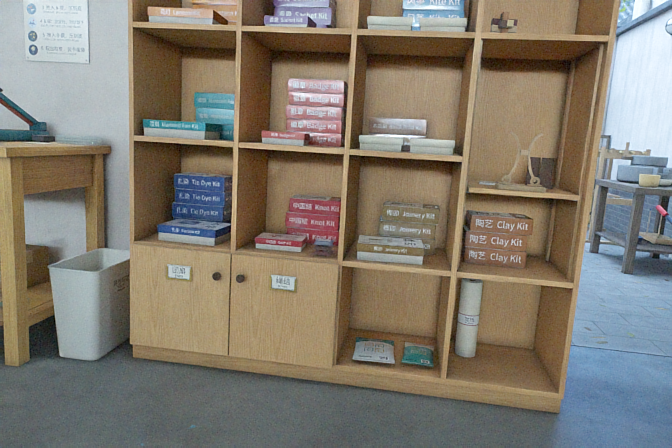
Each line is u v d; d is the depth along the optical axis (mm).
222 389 1813
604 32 1616
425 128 1922
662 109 5008
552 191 1756
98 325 1953
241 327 1890
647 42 5478
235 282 1867
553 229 1985
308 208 2042
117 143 2299
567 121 1922
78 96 2294
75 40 2252
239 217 1882
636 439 1662
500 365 1959
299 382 1897
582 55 1815
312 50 2055
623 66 6063
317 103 1974
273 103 2152
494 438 1614
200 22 1813
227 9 1972
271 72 2131
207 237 1920
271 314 1864
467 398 1836
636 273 3946
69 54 2266
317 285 1820
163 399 1725
